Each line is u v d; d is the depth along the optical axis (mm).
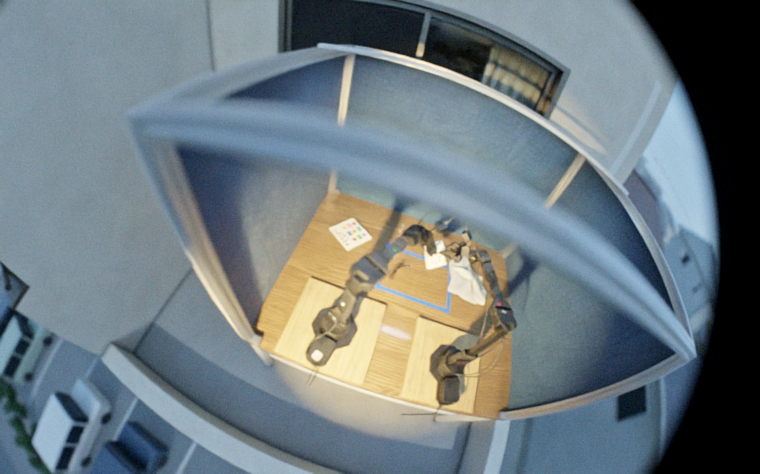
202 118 195
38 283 673
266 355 1325
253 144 203
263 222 813
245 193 628
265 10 893
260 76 405
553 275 840
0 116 261
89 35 446
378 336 1060
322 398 1481
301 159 197
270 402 1441
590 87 433
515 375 866
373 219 1522
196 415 1086
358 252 1352
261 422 1347
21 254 555
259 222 782
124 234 1211
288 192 936
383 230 1469
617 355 308
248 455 982
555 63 490
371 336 1041
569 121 642
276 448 1229
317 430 1338
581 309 580
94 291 1068
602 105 438
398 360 989
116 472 3075
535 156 858
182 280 1959
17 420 2750
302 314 1092
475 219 168
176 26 832
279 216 938
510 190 155
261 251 886
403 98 1011
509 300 1192
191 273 2017
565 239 131
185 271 1965
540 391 639
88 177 840
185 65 1074
